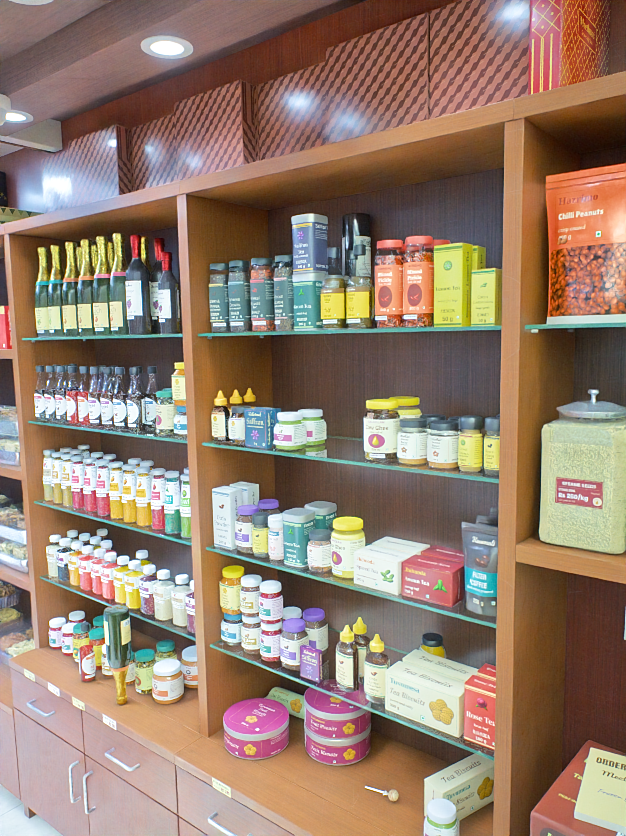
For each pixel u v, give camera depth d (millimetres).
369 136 1380
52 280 2281
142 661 2171
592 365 1462
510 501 1279
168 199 1817
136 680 2186
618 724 1513
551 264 1260
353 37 1760
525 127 1191
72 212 2073
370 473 1867
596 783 1199
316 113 1785
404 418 1506
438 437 1409
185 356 1822
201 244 1804
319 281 1585
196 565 1891
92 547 2362
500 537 1300
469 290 1358
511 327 1240
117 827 2108
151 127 2205
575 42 1221
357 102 1631
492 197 1561
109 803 2123
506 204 1221
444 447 1405
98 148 2295
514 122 1195
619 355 1425
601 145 1370
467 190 1597
